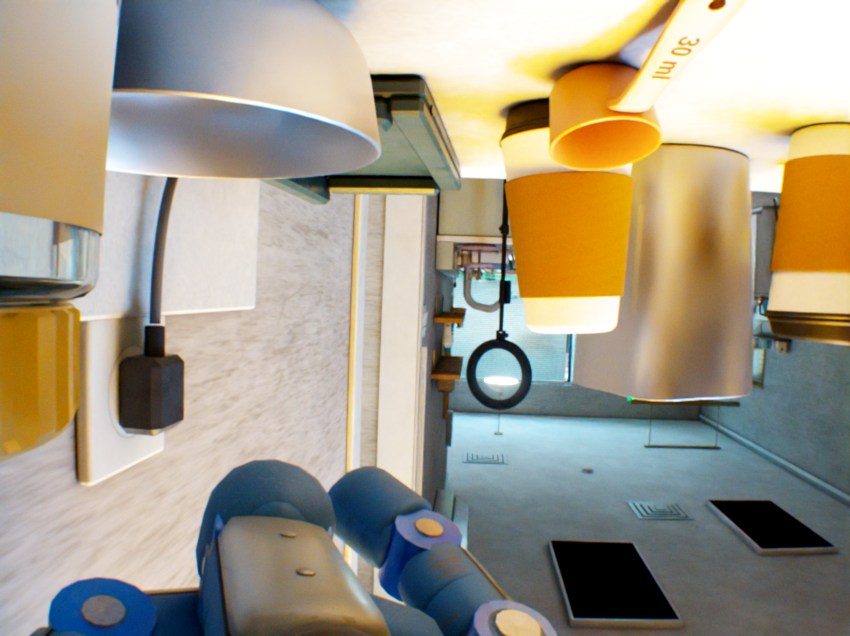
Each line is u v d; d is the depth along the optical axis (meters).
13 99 0.058
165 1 0.141
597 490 5.893
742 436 7.852
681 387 0.364
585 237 0.302
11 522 0.257
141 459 0.362
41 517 0.279
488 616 0.126
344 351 1.003
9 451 0.064
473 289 9.693
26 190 0.061
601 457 7.152
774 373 7.058
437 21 0.220
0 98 0.056
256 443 0.597
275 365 0.650
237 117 0.249
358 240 1.032
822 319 0.297
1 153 0.057
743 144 0.366
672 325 0.364
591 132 0.285
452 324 3.348
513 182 0.318
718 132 0.344
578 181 0.299
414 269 2.274
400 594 0.145
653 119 0.247
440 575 0.138
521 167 0.313
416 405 2.295
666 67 0.210
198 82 0.141
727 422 8.384
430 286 2.853
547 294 0.311
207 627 0.073
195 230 0.419
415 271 2.273
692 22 0.187
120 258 0.327
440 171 0.408
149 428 0.330
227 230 0.476
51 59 0.063
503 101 0.314
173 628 0.102
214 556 0.087
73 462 0.307
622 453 7.355
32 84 0.060
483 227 3.076
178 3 0.141
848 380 5.488
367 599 0.070
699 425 9.094
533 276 0.315
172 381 0.346
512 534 4.736
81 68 0.069
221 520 0.095
